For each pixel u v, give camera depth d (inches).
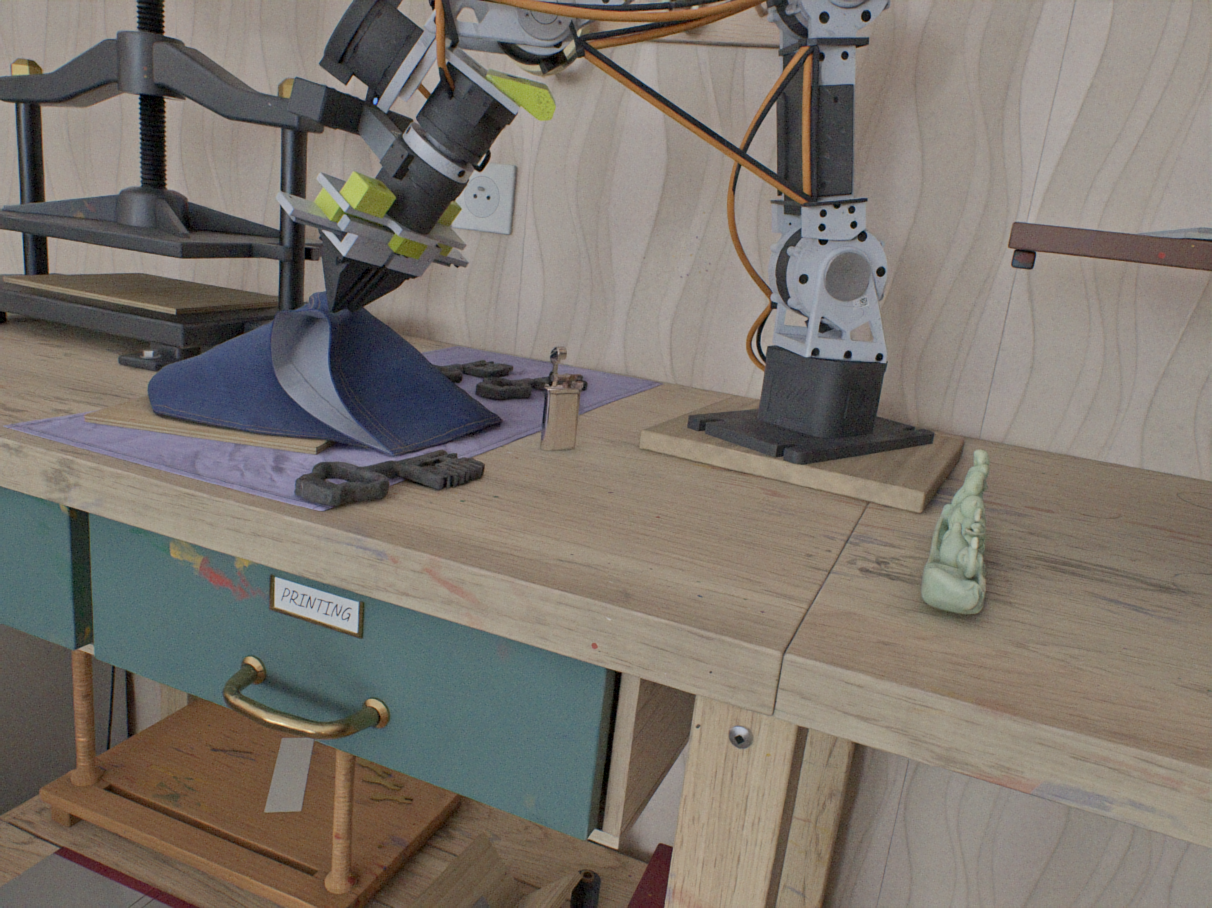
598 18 25.01
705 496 27.36
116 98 54.38
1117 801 16.15
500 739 22.47
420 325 49.61
